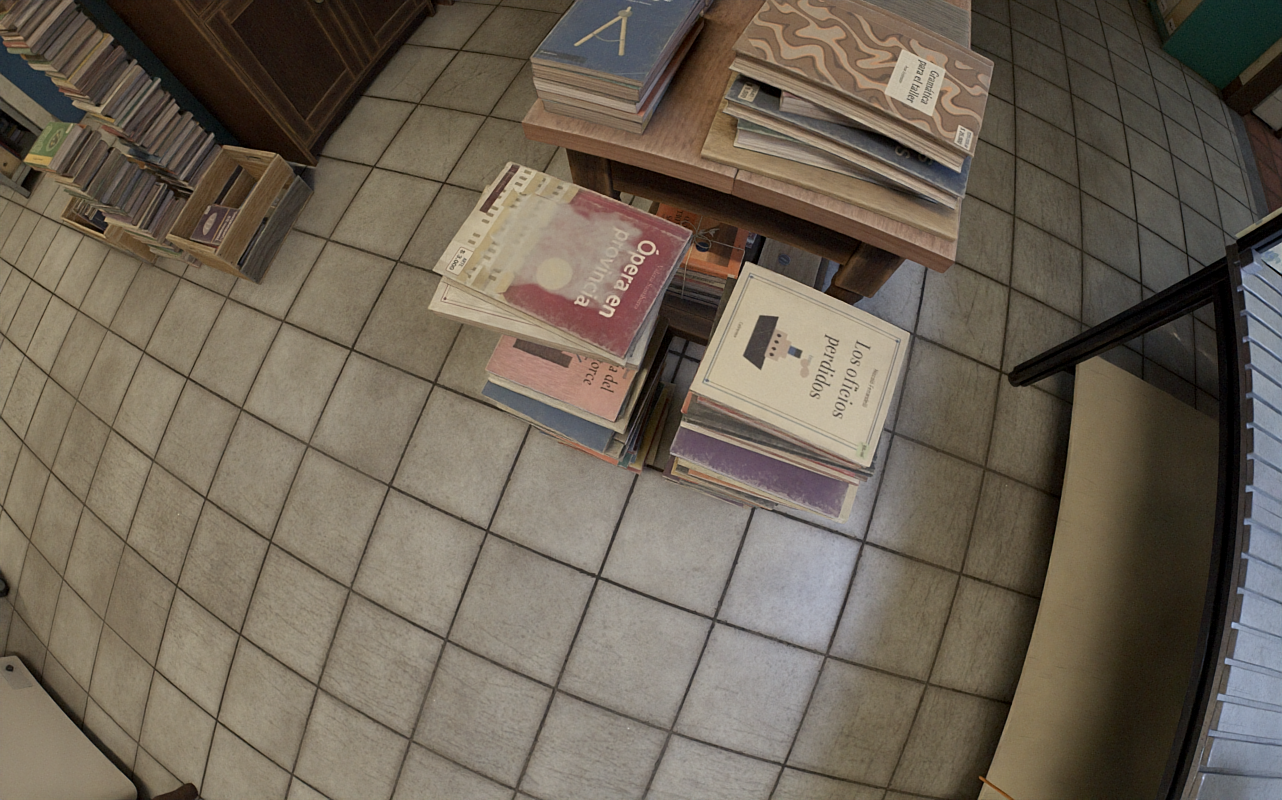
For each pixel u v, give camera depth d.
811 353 0.476
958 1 0.597
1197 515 0.894
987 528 1.130
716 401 0.473
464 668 1.061
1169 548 0.878
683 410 0.506
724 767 1.006
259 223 1.218
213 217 1.195
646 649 1.075
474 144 1.407
